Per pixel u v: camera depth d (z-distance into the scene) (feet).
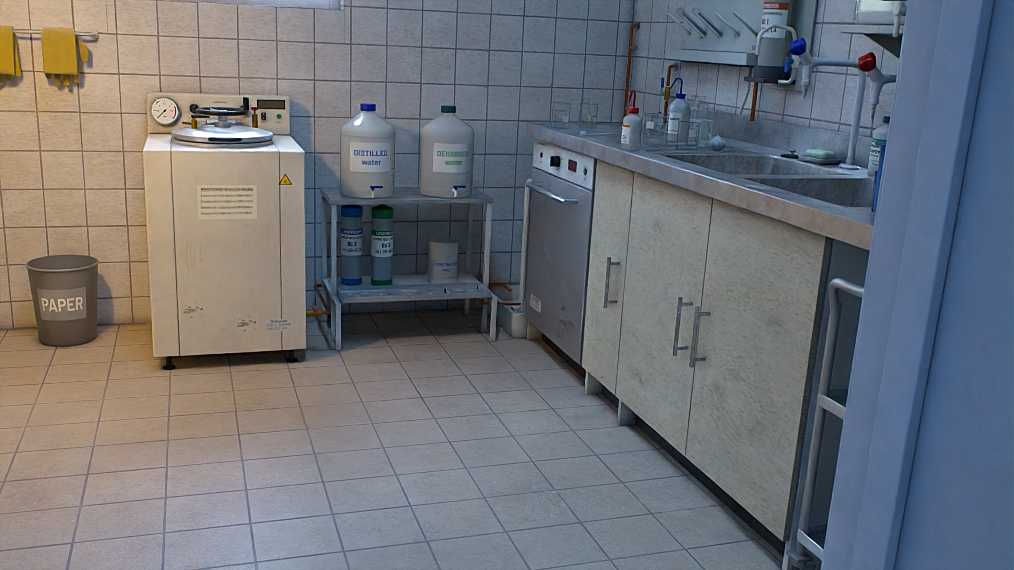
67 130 11.922
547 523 8.081
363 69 12.862
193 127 11.139
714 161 9.688
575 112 13.981
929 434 2.303
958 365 2.207
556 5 13.465
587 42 13.751
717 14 10.978
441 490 8.574
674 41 12.717
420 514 8.128
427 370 11.595
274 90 12.573
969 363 2.175
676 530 8.069
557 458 9.345
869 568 2.471
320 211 13.194
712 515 8.357
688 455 8.646
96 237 12.368
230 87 12.392
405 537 7.746
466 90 13.383
